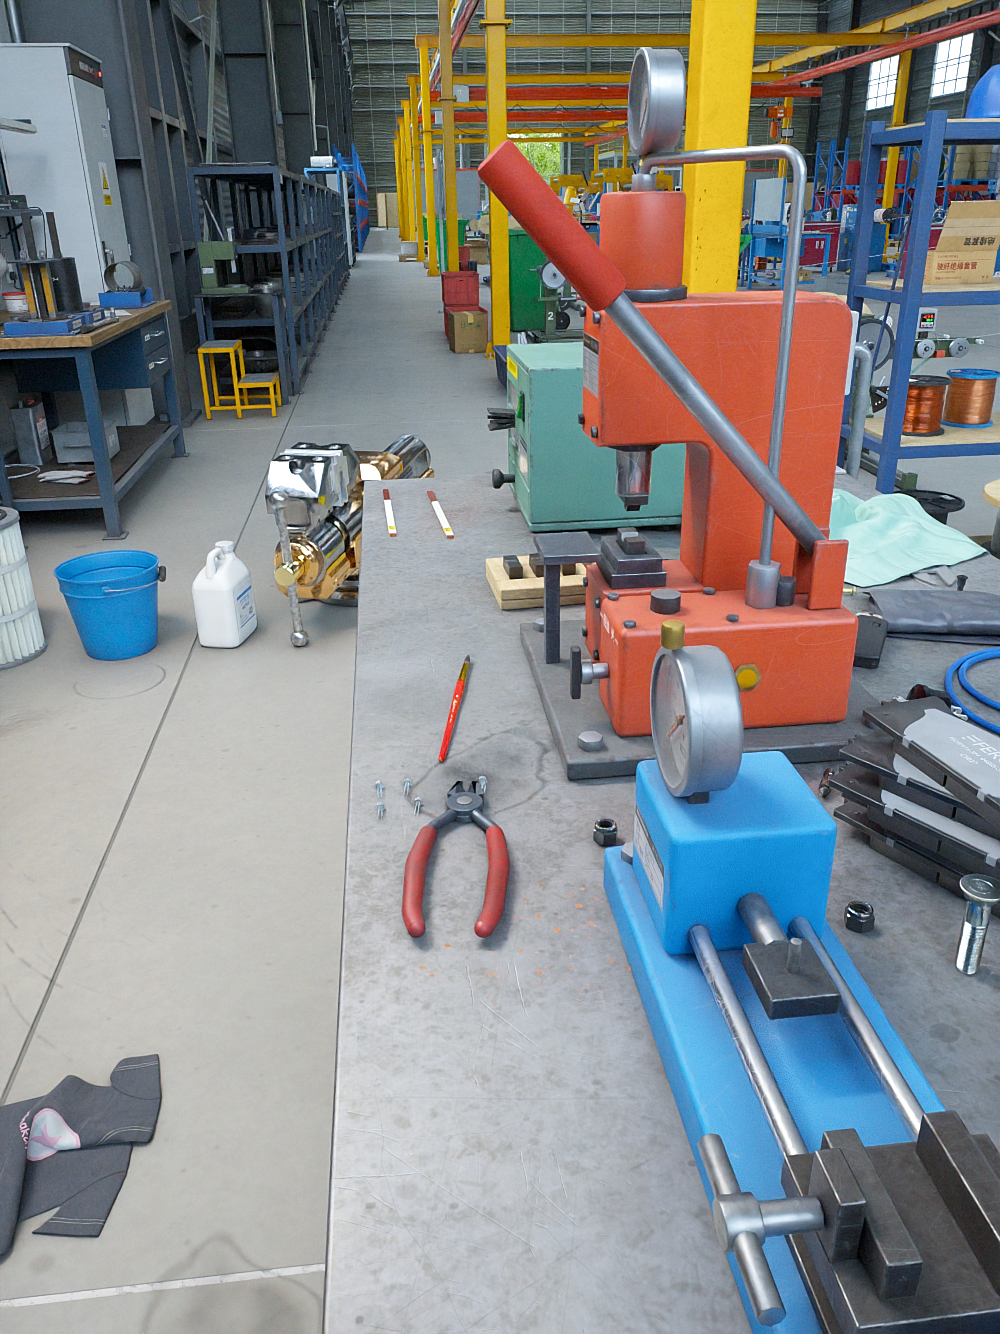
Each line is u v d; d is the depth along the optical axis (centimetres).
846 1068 42.7
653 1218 39.9
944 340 535.1
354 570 327.1
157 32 971.7
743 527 78.3
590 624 85.0
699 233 303.5
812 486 77.5
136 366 483.5
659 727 51.1
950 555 112.2
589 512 119.7
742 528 78.3
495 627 96.2
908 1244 30.0
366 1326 36.2
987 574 107.0
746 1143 39.4
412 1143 43.3
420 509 134.4
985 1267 30.8
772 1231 31.2
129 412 558.7
